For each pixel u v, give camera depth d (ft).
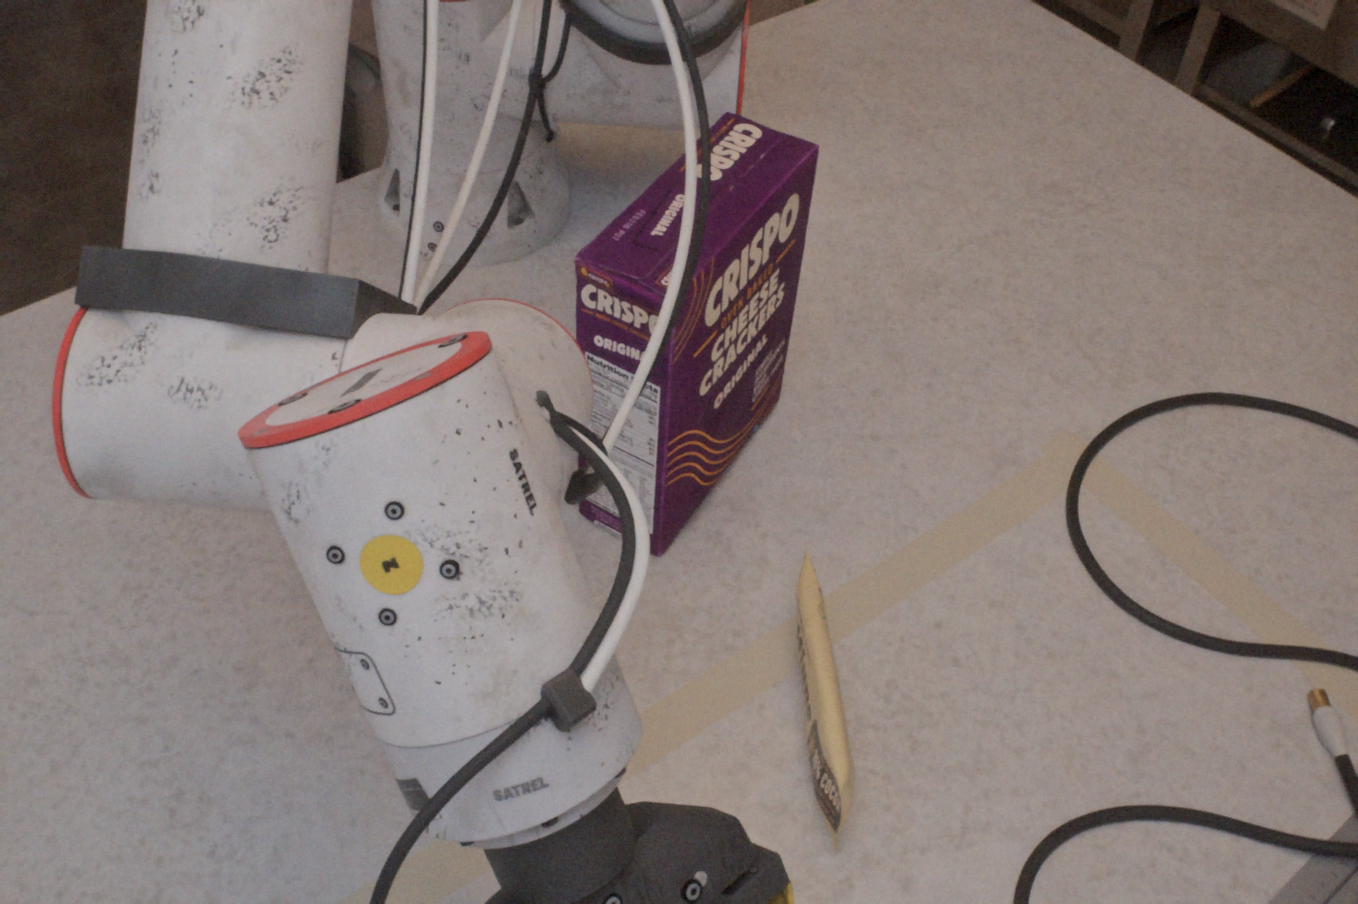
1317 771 2.429
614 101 2.958
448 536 1.226
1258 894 2.265
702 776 2.381
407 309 1.733
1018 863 2.291
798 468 2.875
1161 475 2.902
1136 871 2.288
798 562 2.708
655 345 1.799
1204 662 2.581
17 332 3.062
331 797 2.325
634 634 2.577
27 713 2.407
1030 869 2.257
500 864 1.392
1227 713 2.506
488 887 2.228
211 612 2.571
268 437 1.208
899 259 3.351
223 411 1.540
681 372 2.336
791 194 2.458
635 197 3.476
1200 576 2.720
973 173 3.604
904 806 2.356
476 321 1.624
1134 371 3.116
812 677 2.338
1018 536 2.774
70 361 1.547
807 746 2.429
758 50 3.970
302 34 1.606
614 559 2.695
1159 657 2.585
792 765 2.403
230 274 1.549
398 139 3.139
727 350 2.492
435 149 3.084
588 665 1.328
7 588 2.587
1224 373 3.124
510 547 1.262
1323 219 3.538
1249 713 2.507
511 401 1.310
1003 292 3.284
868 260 3.344
